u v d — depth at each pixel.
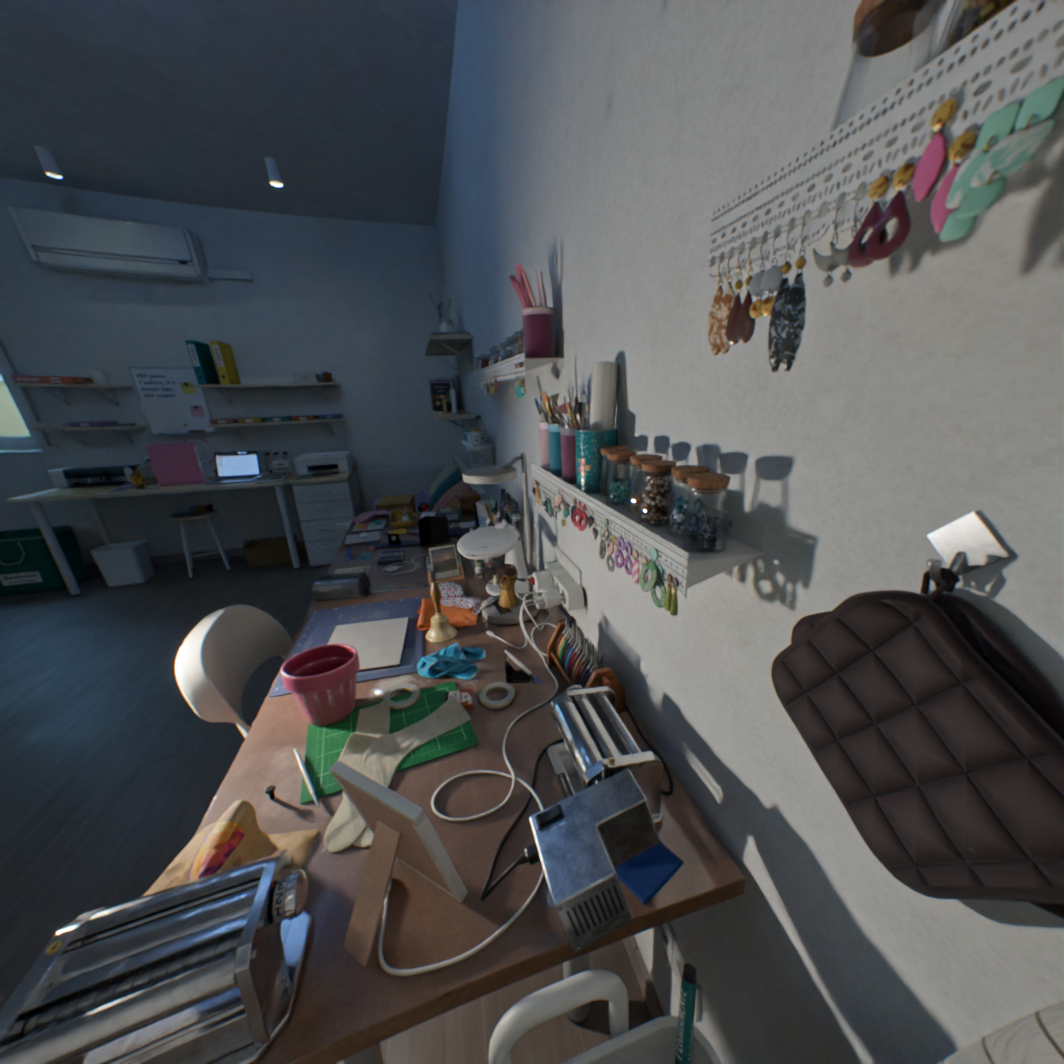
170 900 0.498
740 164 0.483
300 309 3.824
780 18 0.426
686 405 0.629
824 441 0.421
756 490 0.516
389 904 0.595
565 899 0.487
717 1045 0.785
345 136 2.595
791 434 0.457
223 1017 0.458
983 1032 0.369
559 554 1.325
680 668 0.736
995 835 0.306
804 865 0.518
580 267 0.932
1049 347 0.274
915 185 0.236
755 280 0.344
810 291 0.417
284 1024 0.491
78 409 3.638
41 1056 0.409
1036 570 0.289
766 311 0.337
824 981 0.518
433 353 3.357
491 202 1.665
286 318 3.816
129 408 3.714
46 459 3.679
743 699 0.585
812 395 0.428
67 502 3.791
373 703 0.978
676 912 0.589
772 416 0.479
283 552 3.908
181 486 3.506
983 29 0.213
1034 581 0.291
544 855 0.535
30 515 3.758
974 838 0.319
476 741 0.861
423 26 1.886
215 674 1.082
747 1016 0.681
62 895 1.393
